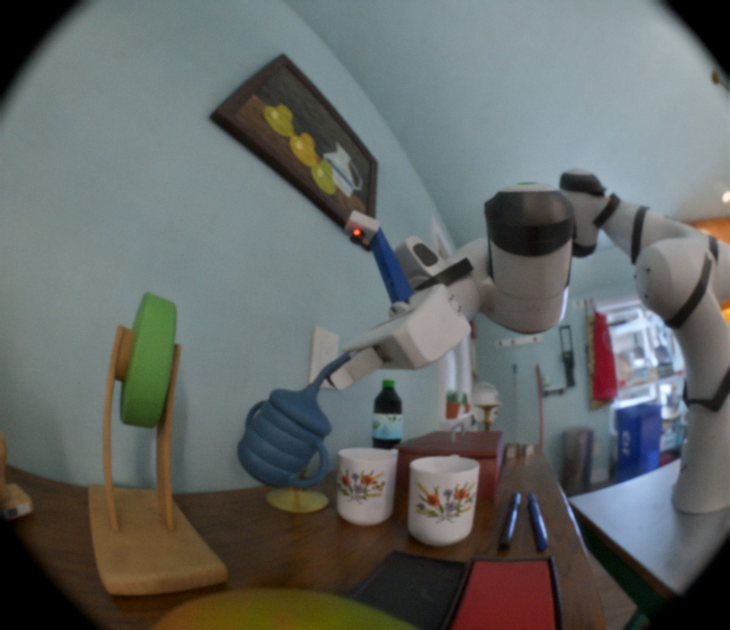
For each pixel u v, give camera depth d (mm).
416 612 77
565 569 79
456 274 267
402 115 1141
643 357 1452
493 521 203
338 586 109
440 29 633
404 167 1313
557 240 186
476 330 2445
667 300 163
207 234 328
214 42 284
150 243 246
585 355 1858
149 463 192
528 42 569
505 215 204
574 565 79
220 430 297
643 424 865
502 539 148
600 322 1744
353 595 97
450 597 88
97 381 164
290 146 497
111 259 196
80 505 65
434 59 796
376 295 770
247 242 396
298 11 549
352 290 660
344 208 665
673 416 990
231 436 310
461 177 1538
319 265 558
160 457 130
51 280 120
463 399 1709
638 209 257
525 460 436
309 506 250
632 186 1130
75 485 82
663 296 168
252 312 389
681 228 172
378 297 779
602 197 351
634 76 404
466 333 194
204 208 324
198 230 314
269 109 440
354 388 599
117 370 112
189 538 103
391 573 126
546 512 188
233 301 360
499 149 1259
